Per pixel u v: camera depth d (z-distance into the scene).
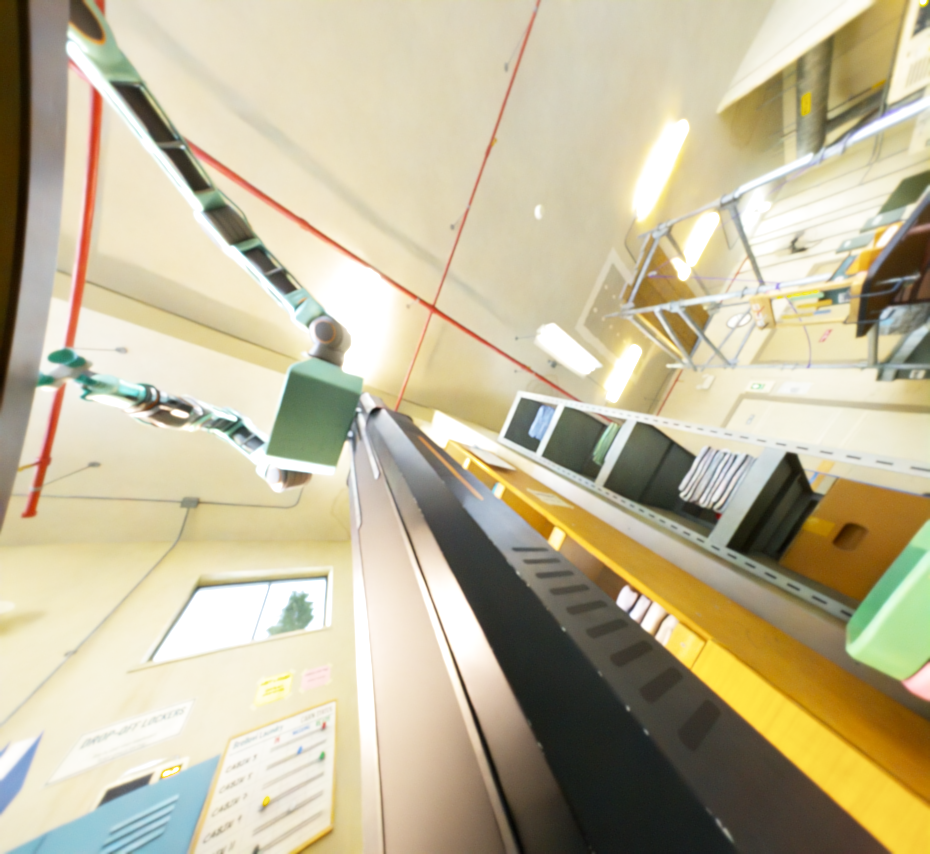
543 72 2.653
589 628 0.116
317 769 1.446
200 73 1.724
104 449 2.004
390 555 0.237
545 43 2.590
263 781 1.357
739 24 3.627
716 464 0.973
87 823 0.947
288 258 2.137
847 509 0.760
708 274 5.245
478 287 3.004
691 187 4.197
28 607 1.691
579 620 0.119
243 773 1.358
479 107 2.472
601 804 0.075
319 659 1.908
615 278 4.044
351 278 2.381
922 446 3.563
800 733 0.385
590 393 4.683
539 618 0.115
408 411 2.747
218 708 1.528
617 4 2.811
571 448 1.769
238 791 1.311
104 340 1.844
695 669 0.469
